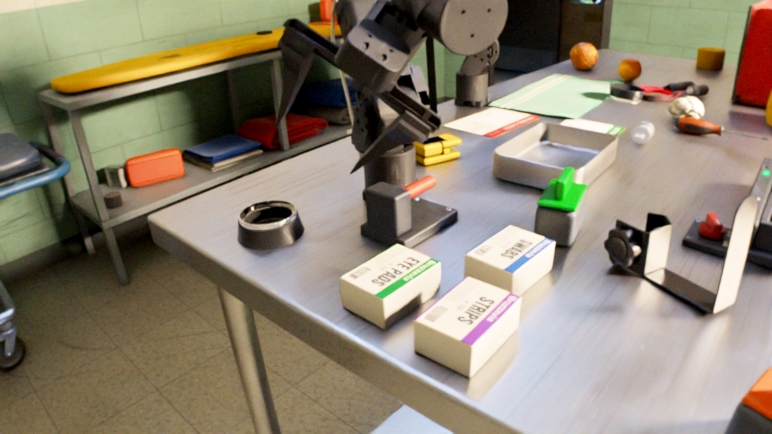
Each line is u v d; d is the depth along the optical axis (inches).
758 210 18.06
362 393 58.96
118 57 87.39
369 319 16.28
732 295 15.09
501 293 15.26
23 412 56.98
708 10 103.25
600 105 37.57
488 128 33.13
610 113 35.61
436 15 14.84
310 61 19.45
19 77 76.23
